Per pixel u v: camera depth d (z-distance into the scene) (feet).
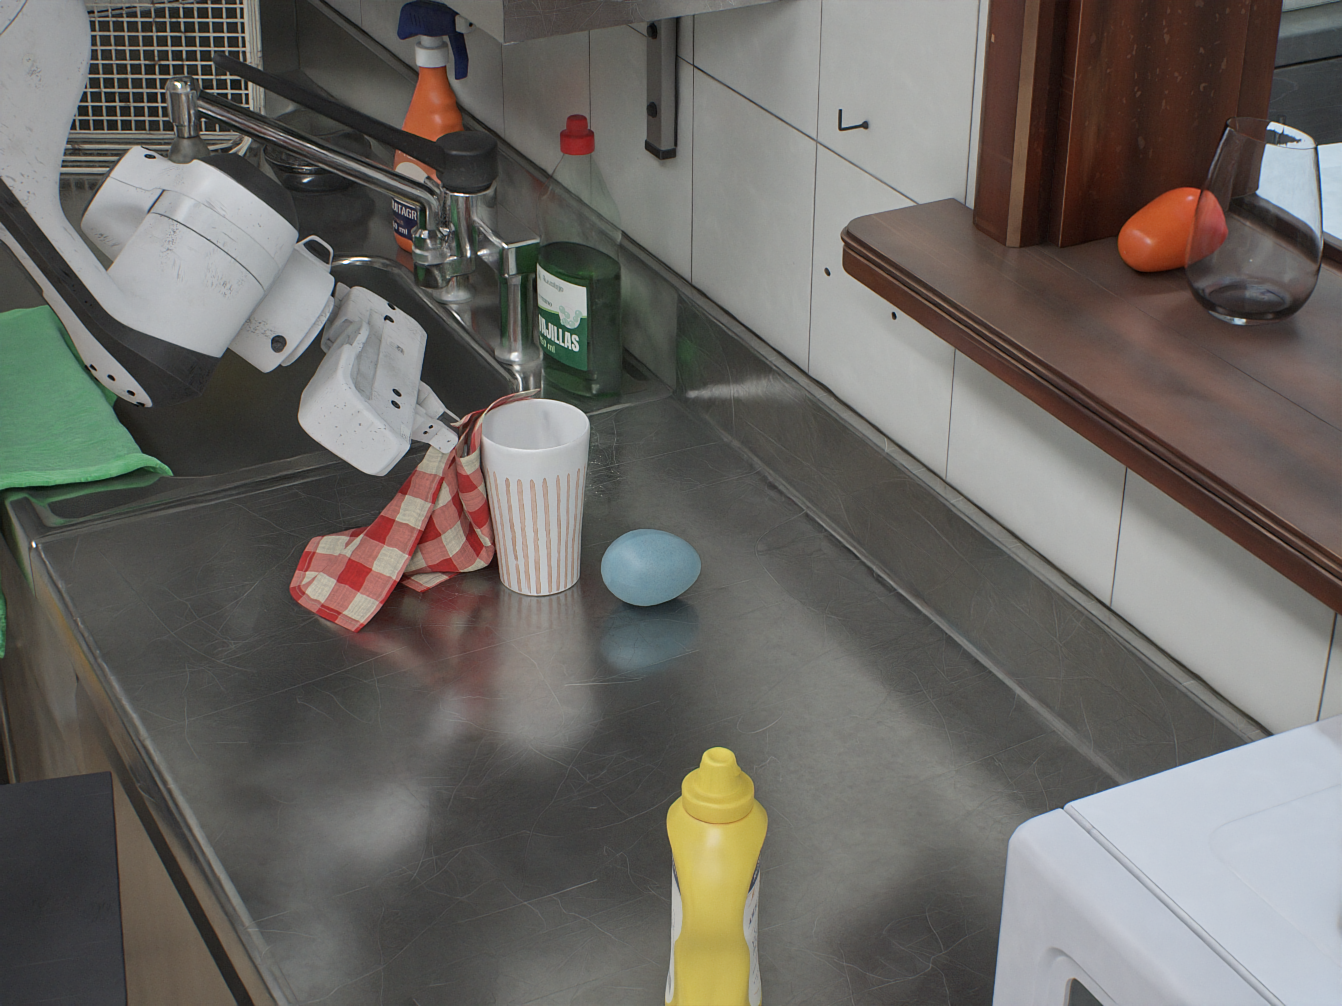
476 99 7.936
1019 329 4.760
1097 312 4.835
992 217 5.154
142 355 5.028
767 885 4.888
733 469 6.491
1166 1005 3.342
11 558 6.931
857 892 4.869
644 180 6.882
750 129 6.216
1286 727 4.732
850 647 5.696
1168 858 3.563
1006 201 5.090
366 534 5.820
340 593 5.814
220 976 5.379
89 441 6.605
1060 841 3.605
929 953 4.699
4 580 7.170
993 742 5.346
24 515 6.246
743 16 6.109
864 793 5.173
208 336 5.122
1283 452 4.296
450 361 7.476
